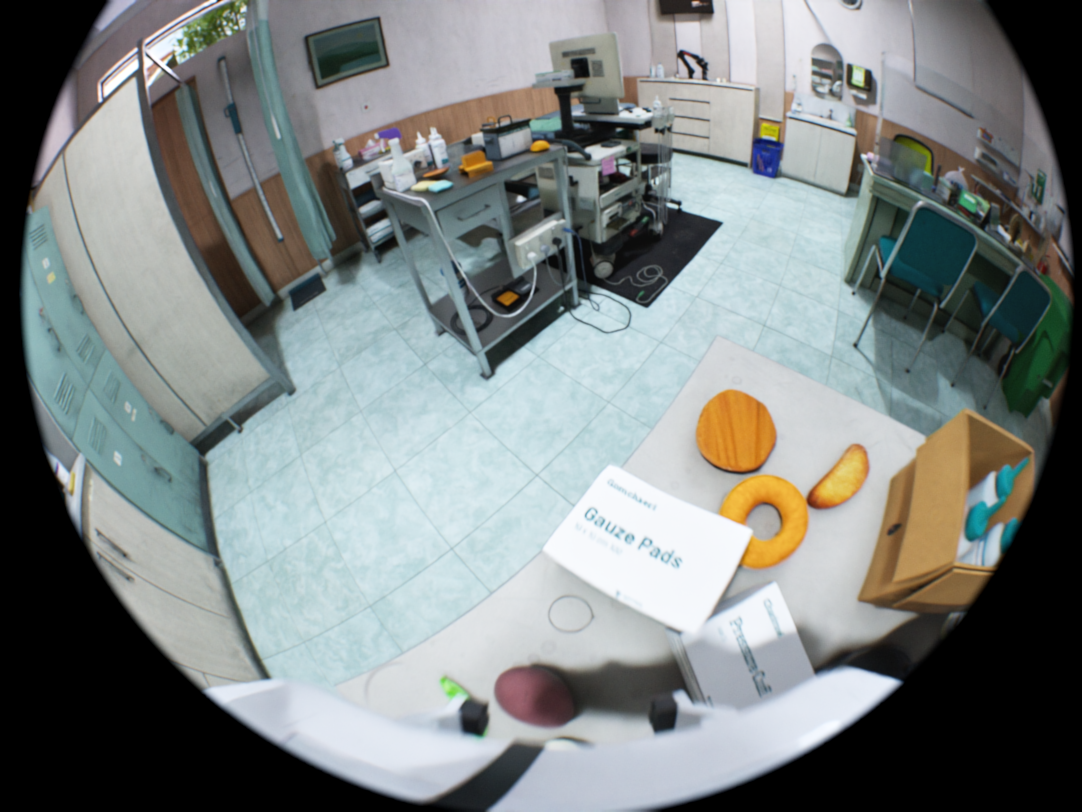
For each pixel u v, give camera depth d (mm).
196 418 954
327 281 2375
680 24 3033
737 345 427
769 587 142
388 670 136
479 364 1483
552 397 1291
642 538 173
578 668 152
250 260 1725
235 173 1618
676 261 1911
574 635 182
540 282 1637
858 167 2398
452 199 969
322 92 1898
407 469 1076
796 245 1892
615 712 103
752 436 292
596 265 1769
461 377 1431
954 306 883
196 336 932
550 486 992
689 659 113
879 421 261
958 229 510
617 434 1116
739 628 122
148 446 523
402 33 2117
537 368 1423
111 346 481
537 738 81
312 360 1623
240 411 1309
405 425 1243
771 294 1558
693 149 3608
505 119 3291
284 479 999
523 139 1200
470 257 2288
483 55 2770
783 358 1221
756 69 2740
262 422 1254
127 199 476
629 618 189
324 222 1991
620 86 1391
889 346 1068
